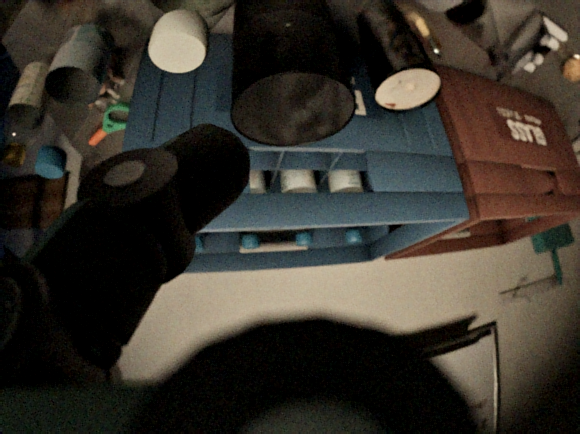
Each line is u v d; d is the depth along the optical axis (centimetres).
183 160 6.7
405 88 30.3
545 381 67.3
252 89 28.8
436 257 71.7
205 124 8.0
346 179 56.6
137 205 5.3
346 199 31.2
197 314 57.5
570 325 75.9
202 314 57.7
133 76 40.4
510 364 66.8
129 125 29.1
